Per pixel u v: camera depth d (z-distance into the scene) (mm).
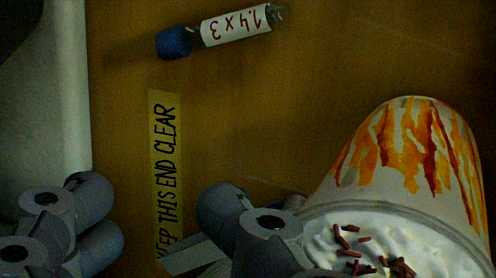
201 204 249
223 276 487
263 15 381
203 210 247
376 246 287
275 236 225
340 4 383
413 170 320
